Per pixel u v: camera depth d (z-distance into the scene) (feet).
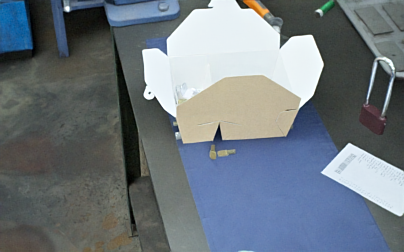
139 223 5.797
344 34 3.994
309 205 3.058
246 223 2.982
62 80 8.150
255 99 3.104
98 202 6.805
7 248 6.384
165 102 3.163
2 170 7.096
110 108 7.804
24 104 7.836
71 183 6.982
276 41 3.515
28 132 7.508
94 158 7.237
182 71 3.537
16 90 8.011
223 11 3.419
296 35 3.979
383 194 3.109
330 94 3.608
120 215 6.693
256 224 2.978
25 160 7.204
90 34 8.816
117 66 5.122
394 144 3.345
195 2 4.211
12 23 7.884
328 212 3.030
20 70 8.277
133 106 3.520
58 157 7.242
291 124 3.296
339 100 3.574
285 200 3.078
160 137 3.361
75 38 8.751
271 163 3.241
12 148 7.328
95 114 7.727
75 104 7.846
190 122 3.198
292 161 3.252
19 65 8.347
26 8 7.978
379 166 3.235
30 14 9.130
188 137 3.288
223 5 3.407
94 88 8.051
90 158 7.236
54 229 6.556
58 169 7.119
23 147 7.341
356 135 3.388
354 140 3.362
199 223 2.982
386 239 2.928
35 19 9.048
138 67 3.748
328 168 3.219
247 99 3.097
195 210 3.034
